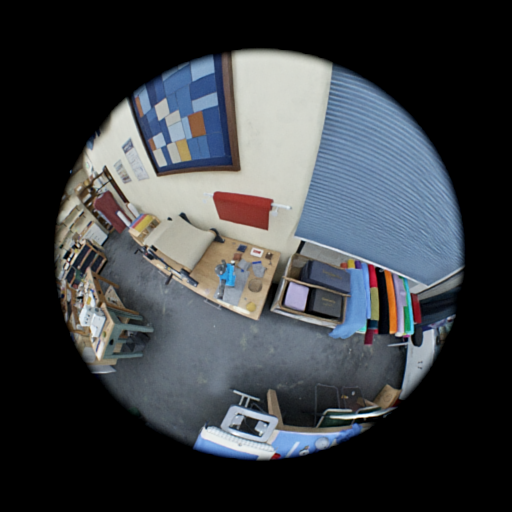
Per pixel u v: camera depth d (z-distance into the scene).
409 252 0.422
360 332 1.162
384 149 0.199
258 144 0.408
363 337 1.137
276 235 0.875
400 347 0.855
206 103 0.258
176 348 1.128
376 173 0.284
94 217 1.866
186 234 0.891
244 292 0.831
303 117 0.261
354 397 0.652
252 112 0.290
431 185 0.148
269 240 0.953
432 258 0.323
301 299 0.740
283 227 0.784
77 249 1.042
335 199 0.462
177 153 0.508
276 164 0.465
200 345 1.193
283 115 0.276
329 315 0.613
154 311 1.380
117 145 0.431
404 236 0.388
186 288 1.626
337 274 0.664
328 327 1.297
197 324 1.346
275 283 1.681
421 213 0.252
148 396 0.591
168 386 0.786
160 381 0.801
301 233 0.722
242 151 0.454
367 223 0.471
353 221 0.507
